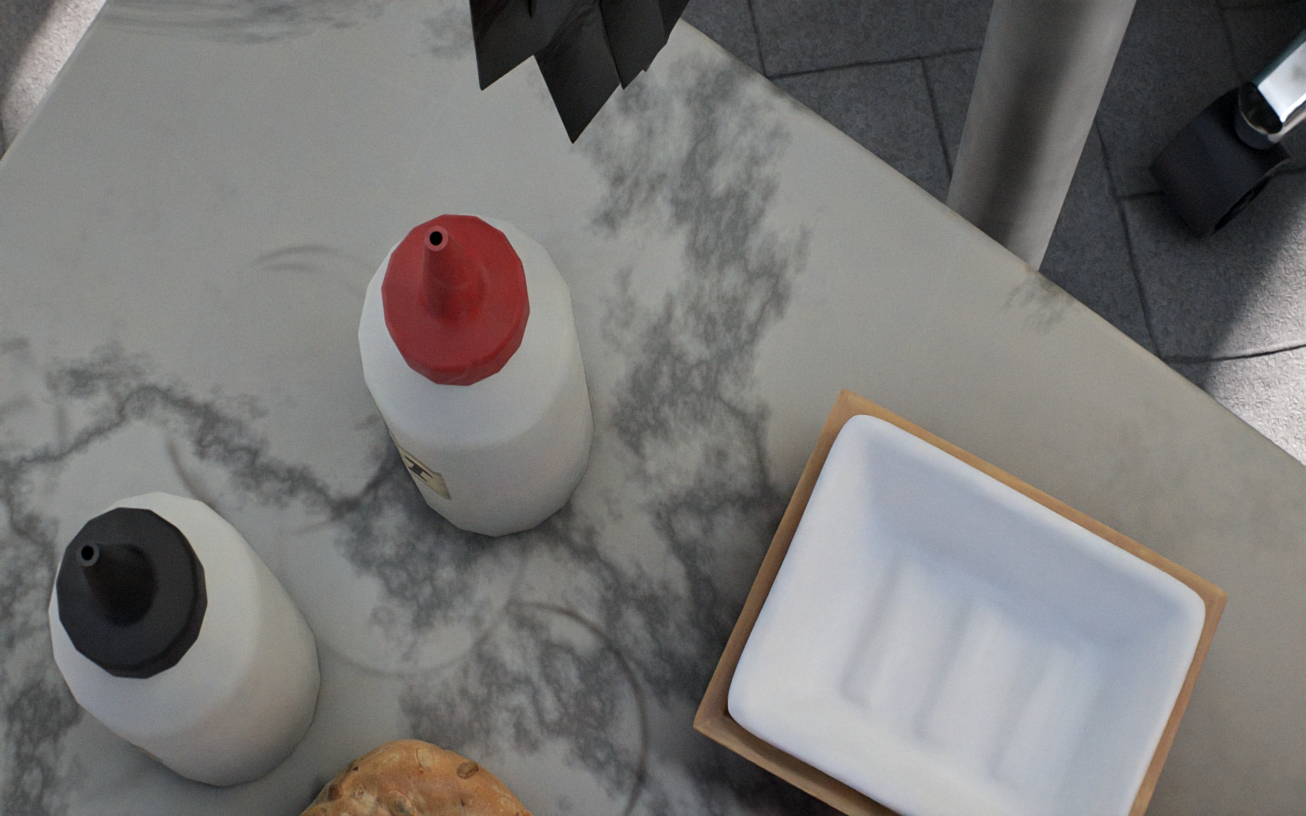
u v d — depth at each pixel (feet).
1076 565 2.329
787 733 2.281
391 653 2.468
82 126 2.592
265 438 2.517
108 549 1.932
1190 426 2.500
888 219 2.552
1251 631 2.455
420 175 2.572
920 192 2.561
